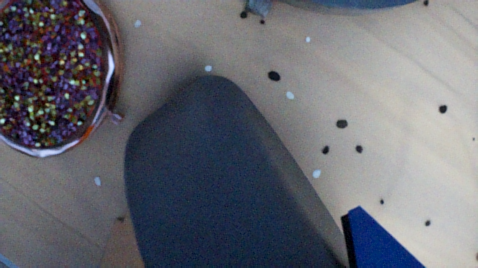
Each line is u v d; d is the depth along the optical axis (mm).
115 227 155
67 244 158
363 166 153
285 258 61
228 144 70
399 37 143
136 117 148
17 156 150
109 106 135
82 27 127
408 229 158
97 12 127
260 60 144
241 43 143
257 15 139
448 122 150
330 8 126
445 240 160
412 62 145
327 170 153
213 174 68
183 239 66
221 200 66
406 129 150
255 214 64
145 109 147
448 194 156
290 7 141
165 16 141
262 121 110
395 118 149
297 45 144
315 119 149
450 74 146
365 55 144
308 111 148
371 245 66
